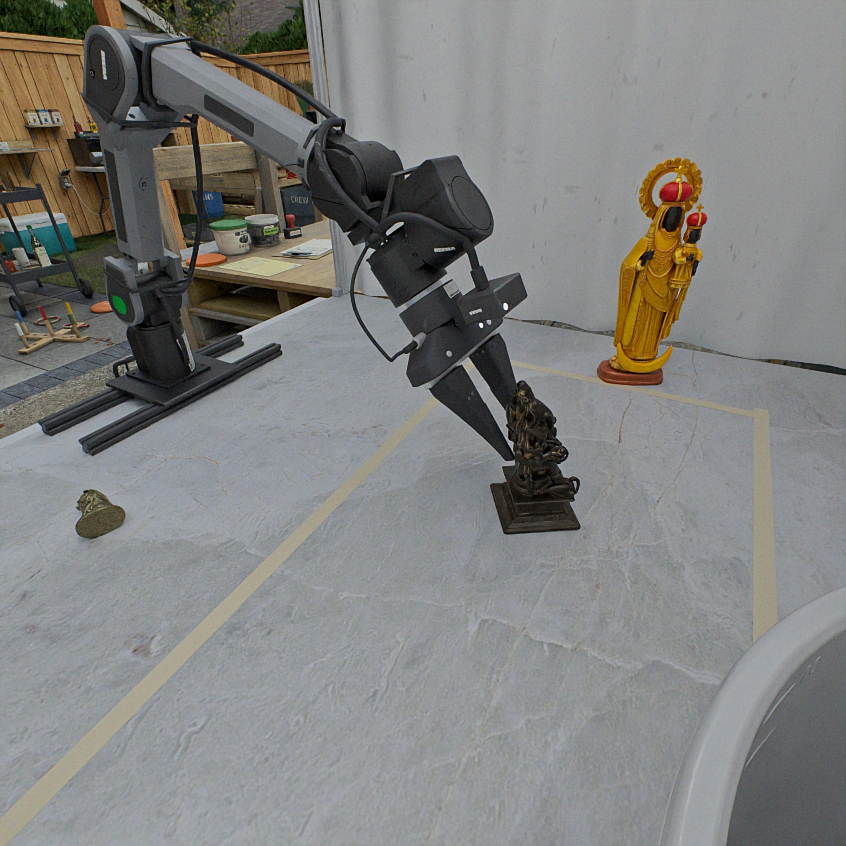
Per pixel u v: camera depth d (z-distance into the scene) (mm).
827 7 603
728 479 554
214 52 478
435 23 821
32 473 590
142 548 483
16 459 616
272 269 1434
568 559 461
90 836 290
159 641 397
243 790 308
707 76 682
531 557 464
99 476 583
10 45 4599
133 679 370
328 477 572
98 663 382
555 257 917
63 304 3626
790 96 657
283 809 299
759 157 705
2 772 319
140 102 543
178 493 553
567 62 757
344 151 402
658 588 431
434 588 436
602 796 301
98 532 496
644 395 720
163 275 684
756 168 713
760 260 749
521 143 833
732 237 767
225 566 462
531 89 787
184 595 435
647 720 338
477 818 293
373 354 863
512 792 304
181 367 727
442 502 531
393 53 869
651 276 665
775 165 695
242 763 321
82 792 309
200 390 739
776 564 450
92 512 486
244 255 1596
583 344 881
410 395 735
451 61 846
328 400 727
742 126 702
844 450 596
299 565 461
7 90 4666
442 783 309
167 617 416
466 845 283
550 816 293
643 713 342
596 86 757
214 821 295
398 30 844
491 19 781
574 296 933
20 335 2833
